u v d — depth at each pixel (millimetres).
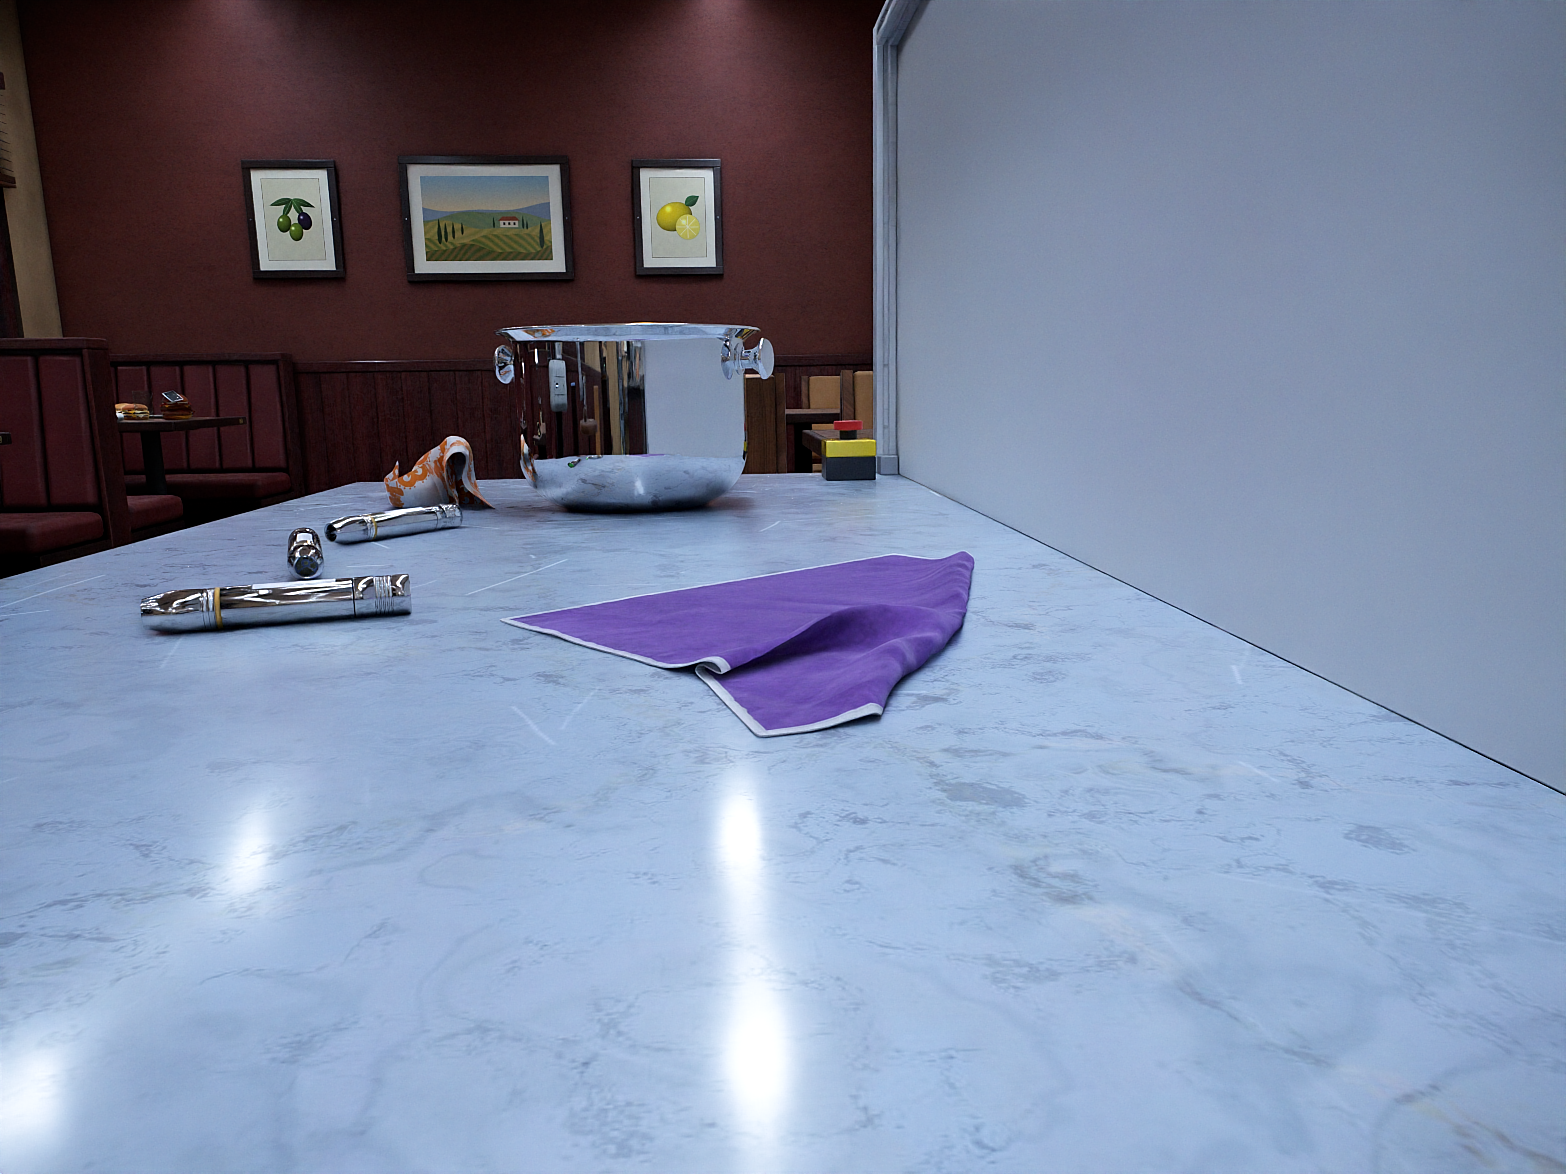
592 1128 201
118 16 5529
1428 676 416
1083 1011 235
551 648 568
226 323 5822
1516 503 368
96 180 5658
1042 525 901
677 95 5759
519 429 1170
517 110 5723
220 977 255
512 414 5993
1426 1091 208
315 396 5911
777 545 916
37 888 303
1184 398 623
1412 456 422
